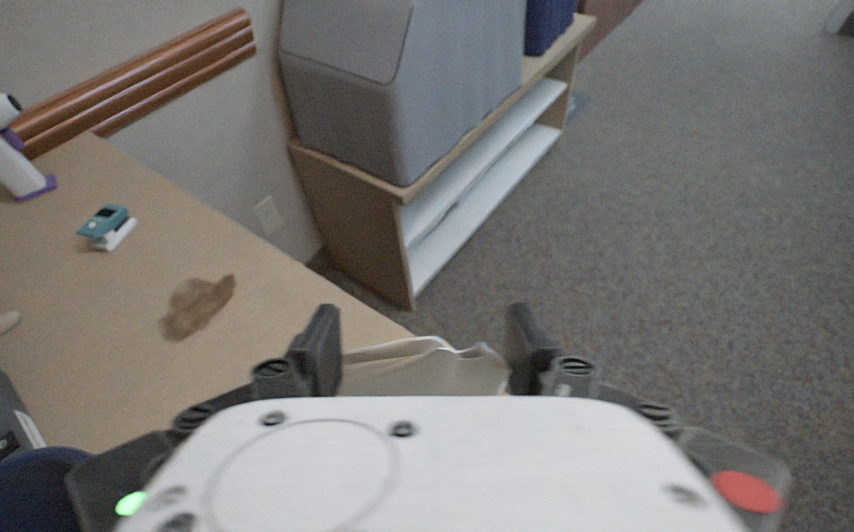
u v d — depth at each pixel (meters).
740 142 1.898
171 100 0.945
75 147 0.758
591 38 2.393
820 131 1.897
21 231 0.630
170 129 0.971
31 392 0.464
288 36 1.006
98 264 0.574
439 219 1.633
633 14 2.744
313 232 1.507
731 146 1.887
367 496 0.067
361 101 0.958
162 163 0.990
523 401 0.096
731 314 1.388
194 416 0.109
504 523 0.062
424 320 1.475
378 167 1.064
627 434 0.084
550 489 0.069
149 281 0.548
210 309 0.510
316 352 0.132
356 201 1.203
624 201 1.738
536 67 1.367
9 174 0.643
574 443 0.081
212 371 0.460
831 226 1.571
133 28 0.833
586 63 2.424
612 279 1.511
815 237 1.547
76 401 0.452
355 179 1.126
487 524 0.062
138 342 0.492
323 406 0.095
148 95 0.890
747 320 1.371
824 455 1.118
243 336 0.484
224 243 0.578
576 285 1.509
